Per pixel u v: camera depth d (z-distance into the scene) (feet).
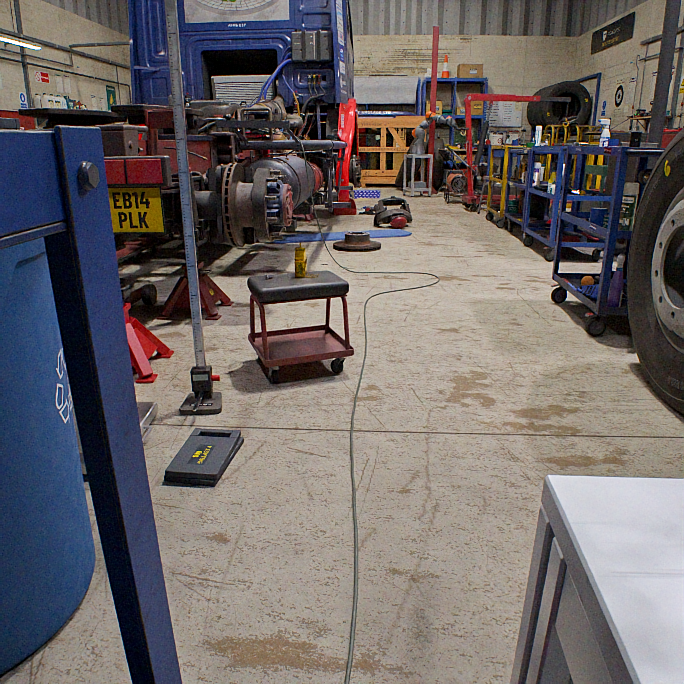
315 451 5.494
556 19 38.346
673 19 12.111
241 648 3.303
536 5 38.114
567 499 0.785
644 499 0.781
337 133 18.924
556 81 39.438
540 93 37.635
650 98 27.890
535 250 15.923
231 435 5.543
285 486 4.927
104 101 35.121
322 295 6.904
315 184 15.199
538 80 39.498
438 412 6.286
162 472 5.128
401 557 4.065
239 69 21.135
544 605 0.815
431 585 3.797
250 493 4.826
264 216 8.867
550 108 35.938
